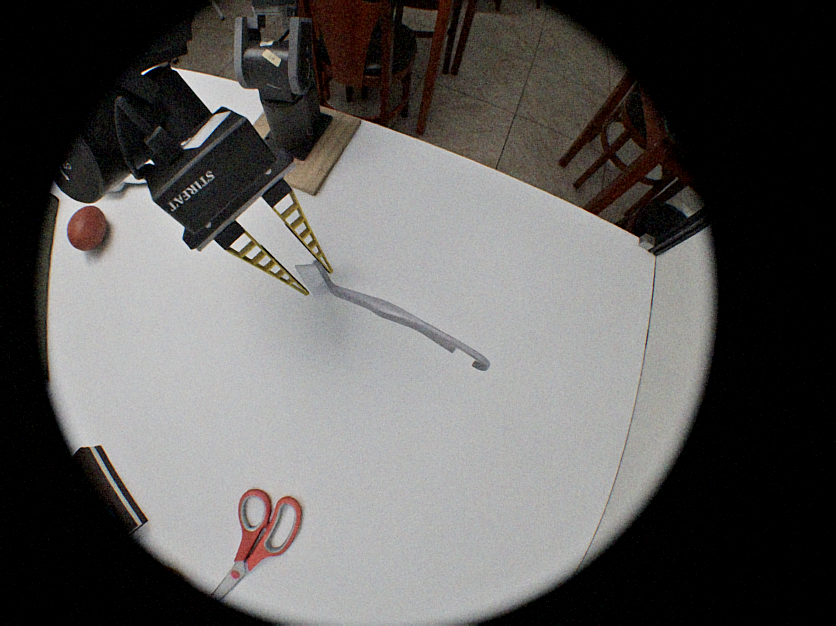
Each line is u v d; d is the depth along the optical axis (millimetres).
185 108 184
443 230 434
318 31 1230
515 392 371
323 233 427
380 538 319
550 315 402
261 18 305
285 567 305
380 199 446
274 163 170
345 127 471
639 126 1056
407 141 480
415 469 343
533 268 422
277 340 381
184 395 357
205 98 502
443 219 440
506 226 440
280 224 429
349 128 470
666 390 324
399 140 480
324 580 302
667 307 377
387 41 897
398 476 340
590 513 328
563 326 398
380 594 299
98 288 393
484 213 445
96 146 132
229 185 161
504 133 1592
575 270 423
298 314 392
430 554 315
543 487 338
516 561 312
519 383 375
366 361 377
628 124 1103
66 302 385
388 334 388
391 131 485
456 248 427
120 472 324
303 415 357
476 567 310
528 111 1656
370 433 353
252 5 278
